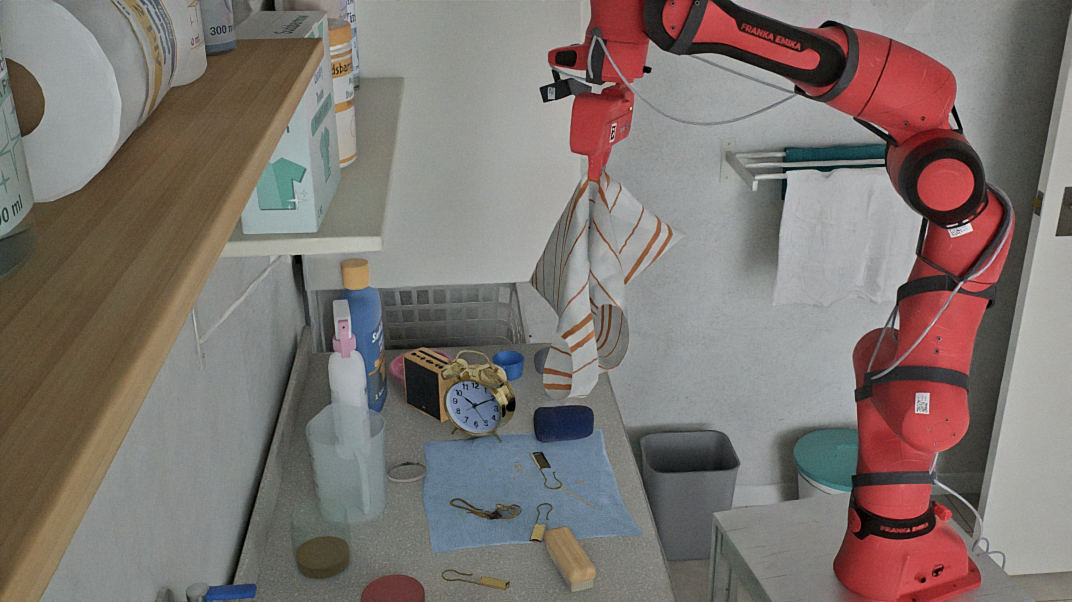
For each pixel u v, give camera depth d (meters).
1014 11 2.642
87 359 0.393
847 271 2.589
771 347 2.962
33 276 0.468
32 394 0.368
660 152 2.708
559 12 1.899
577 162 2.013
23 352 0.399
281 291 1.918
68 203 0.560
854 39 1.351
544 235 2.066
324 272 2.057
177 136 0.683
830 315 2.938
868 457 1.579
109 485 0.952
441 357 1.851
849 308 2.934
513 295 2.831
